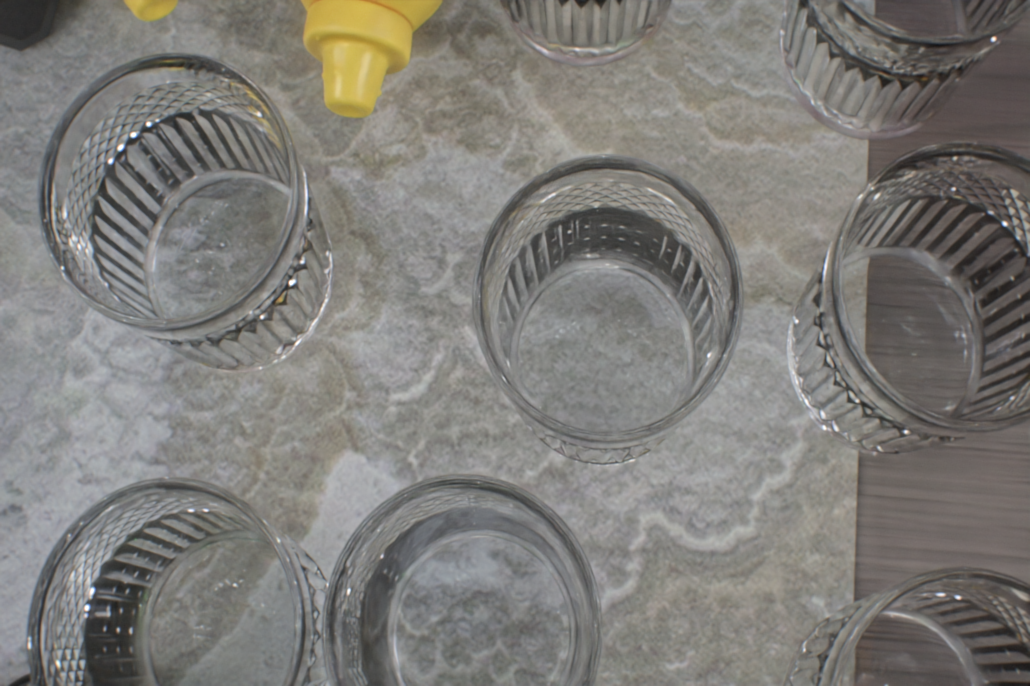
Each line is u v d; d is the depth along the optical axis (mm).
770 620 524
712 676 521
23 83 575
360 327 550
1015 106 559
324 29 508
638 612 526
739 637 523
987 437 535
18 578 537
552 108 564
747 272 548
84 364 552
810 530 529
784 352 542
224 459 543
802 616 524
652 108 562
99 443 546
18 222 564
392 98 567
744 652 522
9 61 577
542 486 536
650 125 561
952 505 531
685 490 534
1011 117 558
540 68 567
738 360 542
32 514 542
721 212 553
